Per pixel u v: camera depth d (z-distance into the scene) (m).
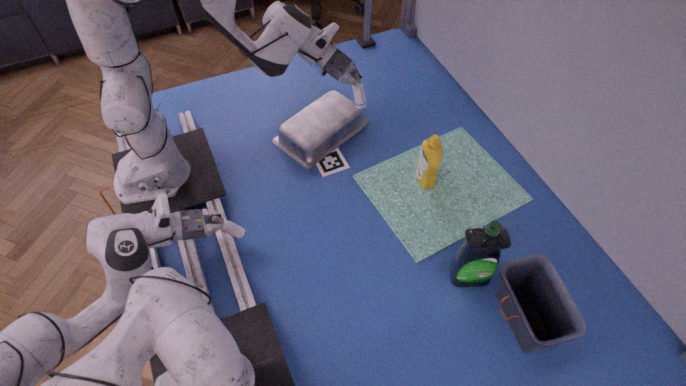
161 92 1.699
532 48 1.318
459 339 1.160
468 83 1.671
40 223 2.232
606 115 1.154
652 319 1.190
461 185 1.443
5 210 2.277
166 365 0.733
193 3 2.970
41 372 0.805
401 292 1.235
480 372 1.112
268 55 1.135
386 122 1.610
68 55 2.978
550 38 1.243
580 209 1.346
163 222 1.045
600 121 1.177
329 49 1.234
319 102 1.571
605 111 1.153
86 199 2.318
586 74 1.171
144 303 0.755
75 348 0.895
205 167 1.428
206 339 0.726
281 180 1.458
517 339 1.149
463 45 1.625
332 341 1.156
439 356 1.135
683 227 1.052
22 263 2.103
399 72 1.769
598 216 1.288
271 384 1.051
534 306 1.203
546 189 1.440
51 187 2.362
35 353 0.793
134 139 1.208
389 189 1.433
